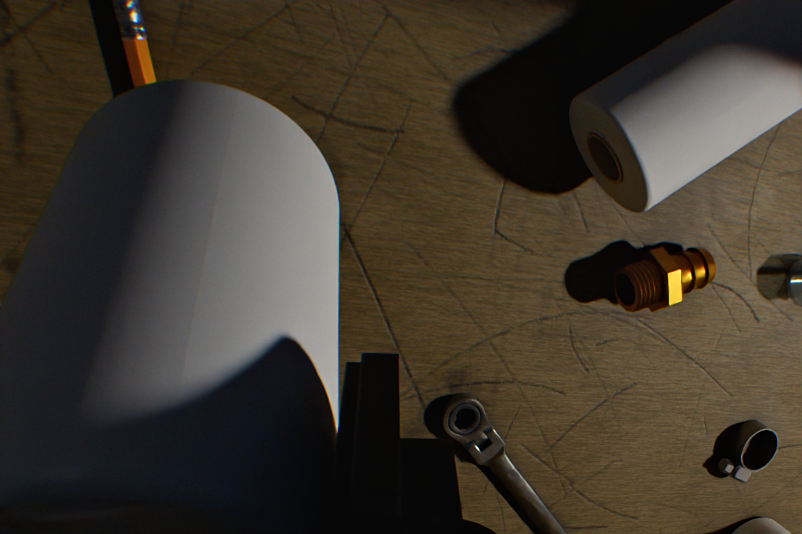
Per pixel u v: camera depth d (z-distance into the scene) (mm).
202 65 256
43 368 90
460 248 333
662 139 298
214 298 105
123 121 129
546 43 310
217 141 128
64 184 122
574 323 377
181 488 85
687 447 450
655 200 317
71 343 92
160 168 119
